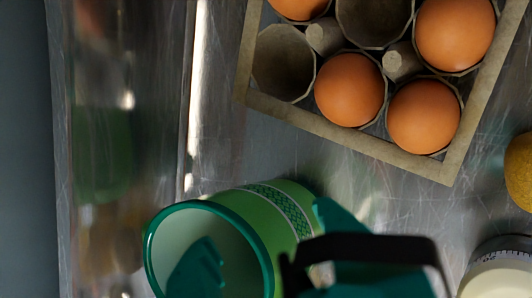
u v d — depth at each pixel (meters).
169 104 0.359
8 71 0.289
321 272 0.379
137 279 0.395
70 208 0.313
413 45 0.269
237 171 0.376
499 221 0.316
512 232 0.315
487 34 0.244
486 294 0.270
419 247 0.101
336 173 0.346
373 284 0.100
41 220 0.343
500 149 0.301
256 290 0.339
